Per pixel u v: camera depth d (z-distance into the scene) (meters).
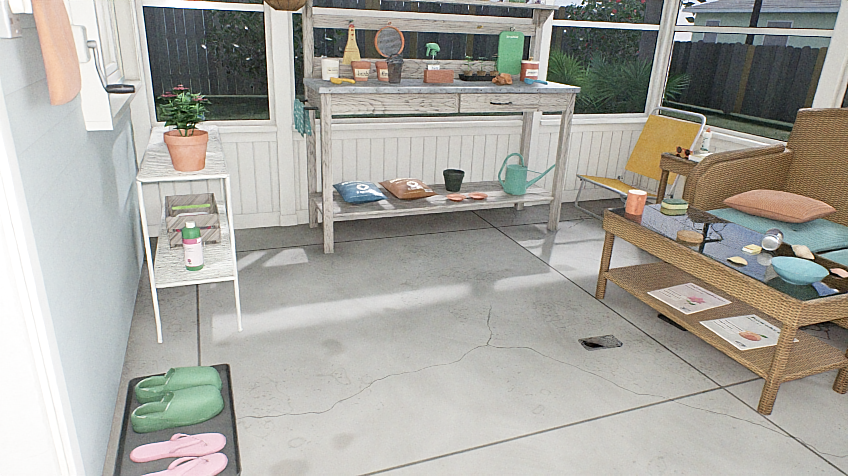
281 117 3.286
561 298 2.729
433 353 2.226
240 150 3.282
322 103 2.840
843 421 1.935
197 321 2.382
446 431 1.803
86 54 1.597
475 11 10.883
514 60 3.567
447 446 1.739
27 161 1.177
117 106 2.095
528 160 3.908
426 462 1.672
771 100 9.738
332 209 3.053
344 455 1.685
